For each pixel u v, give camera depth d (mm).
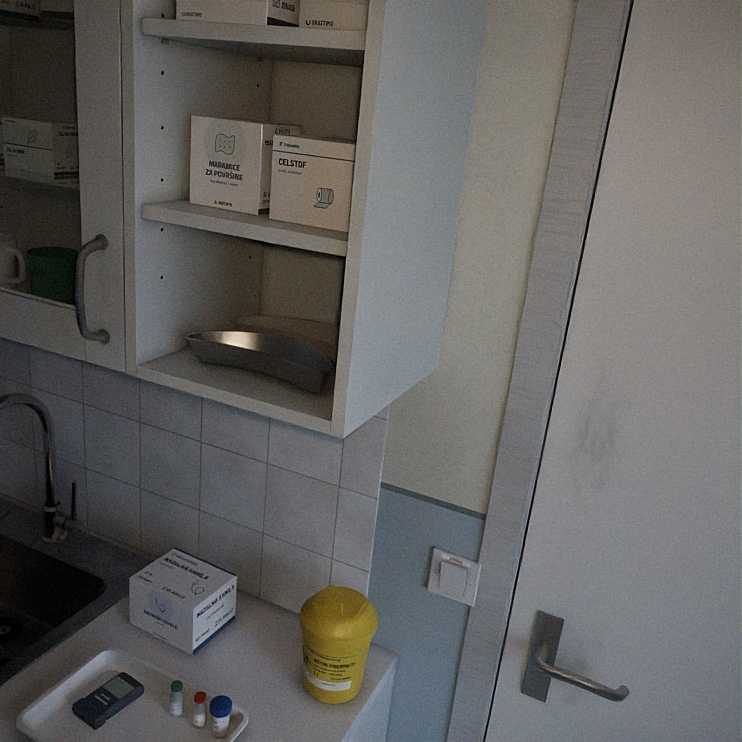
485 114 1019
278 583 1415
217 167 929
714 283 955
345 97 1066
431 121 886
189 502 1459
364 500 1275
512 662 1246
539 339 1065
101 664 1228
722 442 1004
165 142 929
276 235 844
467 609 1253
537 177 1012
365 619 1178
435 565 1246
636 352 1020
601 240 1000
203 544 1474
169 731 1123
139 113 877
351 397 860
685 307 978
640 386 1030
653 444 1045
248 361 984
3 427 1645
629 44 923
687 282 968
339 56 866
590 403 1068
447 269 1078
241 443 1360
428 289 1021
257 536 1406
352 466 1267
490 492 1167
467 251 1083
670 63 909
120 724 1126
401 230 880
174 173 957
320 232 845
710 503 1033
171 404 1409
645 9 905
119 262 941
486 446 1155
